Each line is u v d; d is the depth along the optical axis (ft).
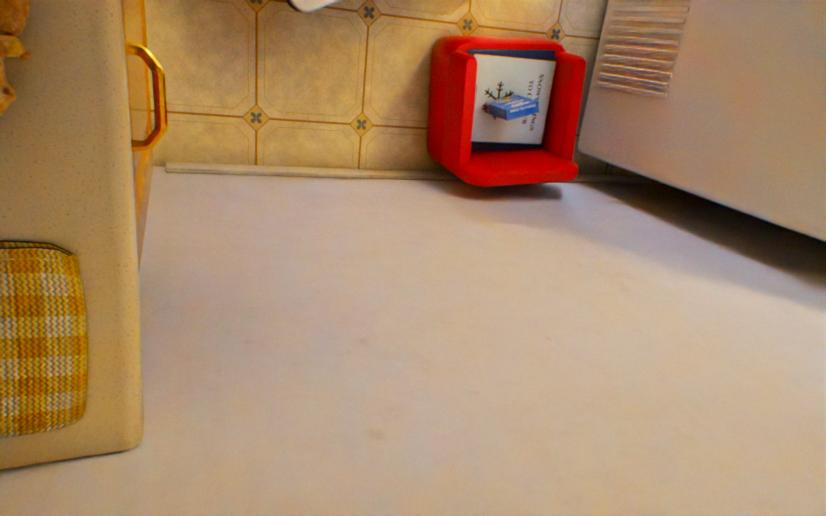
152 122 4.083
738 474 1.774
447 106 4.360
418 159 4.800
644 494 1.645
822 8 3.233
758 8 3.550
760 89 3.532
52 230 1.336
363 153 4.631
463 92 4.130
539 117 4.623
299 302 2.474
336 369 2.035
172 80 4.035
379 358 2.130
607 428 1.900
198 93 4.111
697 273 3.339
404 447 1.703
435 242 3.353
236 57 4.111
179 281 2.543
